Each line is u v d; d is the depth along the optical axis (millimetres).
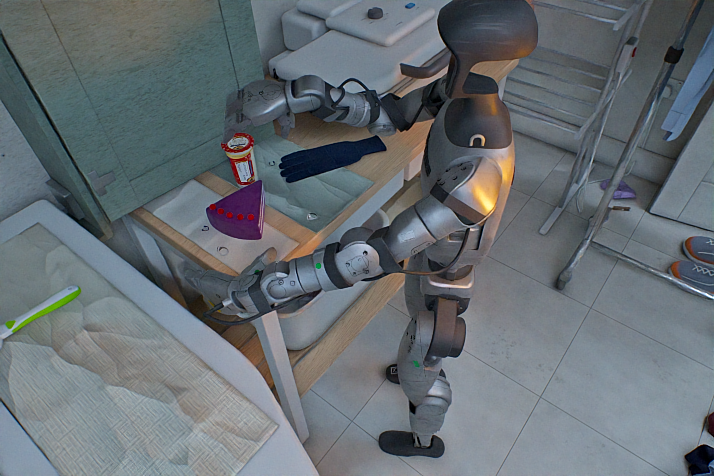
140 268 1422
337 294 1442
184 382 746
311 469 659
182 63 966
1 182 1008
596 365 1720
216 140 1117
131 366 768
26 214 1015
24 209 1025
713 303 1877
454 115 793
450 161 752
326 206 1071
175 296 1500
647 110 1498
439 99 944
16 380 758
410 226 724
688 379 1675
